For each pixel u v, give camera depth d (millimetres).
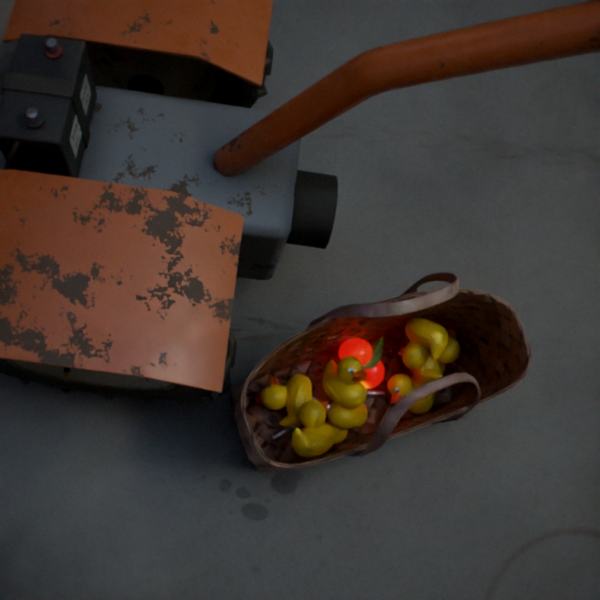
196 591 1114
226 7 913
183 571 1120
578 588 1210
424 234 1358
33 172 795
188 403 1199
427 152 1411
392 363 1267
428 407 1200
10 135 767
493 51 625
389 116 1421
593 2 584
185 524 1142
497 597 1185
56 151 793
